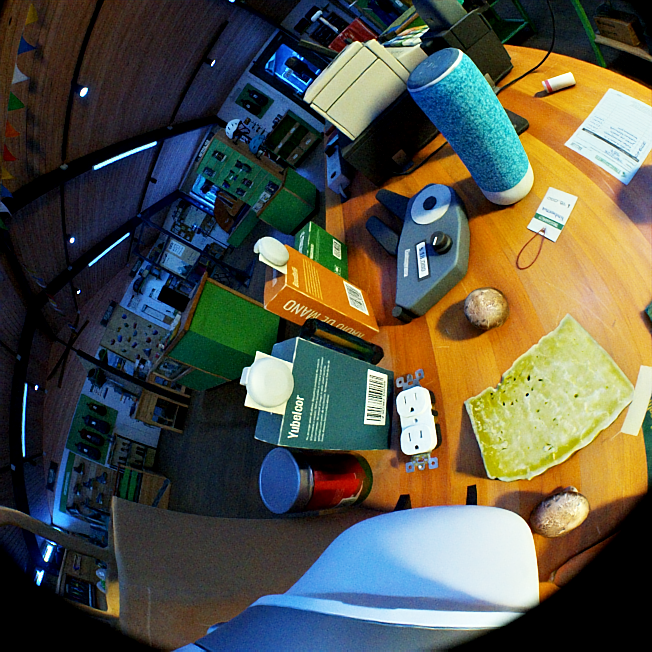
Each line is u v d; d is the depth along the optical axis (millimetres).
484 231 256
